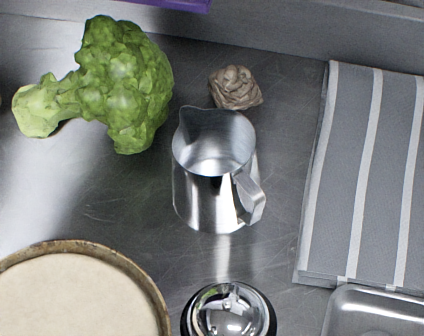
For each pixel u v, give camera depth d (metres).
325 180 0.976
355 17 0.960
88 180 1.010
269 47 1.048
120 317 0.930
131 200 0.995
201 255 0.963
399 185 0.968
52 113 0.987
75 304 0.941
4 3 1.094
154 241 0.974
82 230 0.987
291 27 1.005
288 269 0.949
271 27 1.014
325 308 0.929
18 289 0.953
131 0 0.766
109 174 1.010
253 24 1.018
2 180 1.020
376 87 0.996
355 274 0.932
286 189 0.984
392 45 0.984
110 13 1.065
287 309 0.932
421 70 1.008
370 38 0.984
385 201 0.961
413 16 0.937
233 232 0.970
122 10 1.054
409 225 0.949
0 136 1.043
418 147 0.983
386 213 0.956
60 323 0.934
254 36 1.037
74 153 1.025
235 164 1.000
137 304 0.930
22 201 1.007
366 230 0.950
